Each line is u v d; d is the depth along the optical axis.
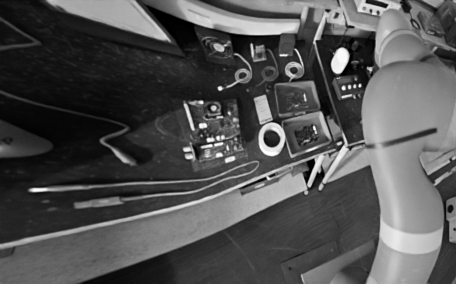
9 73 0.339
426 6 1.188
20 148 0.313
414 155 0.313
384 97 0.276
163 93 0.421
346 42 0.924
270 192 0.992
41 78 0.351
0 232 0.299
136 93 0.398
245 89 0.581
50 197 0.321
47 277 0.508
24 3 0.368
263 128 0.600
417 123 0.291
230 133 0.507
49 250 0.517
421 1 1.123
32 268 0.504
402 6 0.952
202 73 0.483
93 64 0.382
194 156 0.411
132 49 0.416
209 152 0.448
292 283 1.086
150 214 0.365
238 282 0.846
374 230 1.662
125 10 0.392
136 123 0.385
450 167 2.728
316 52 0.889
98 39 0.396
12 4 0.361
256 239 1.001
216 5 0.502
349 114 0.929
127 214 0.348
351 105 0.951
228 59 0.541
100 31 0.397
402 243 0.330
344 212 1.515
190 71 0.465
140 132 0.384
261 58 0.644
